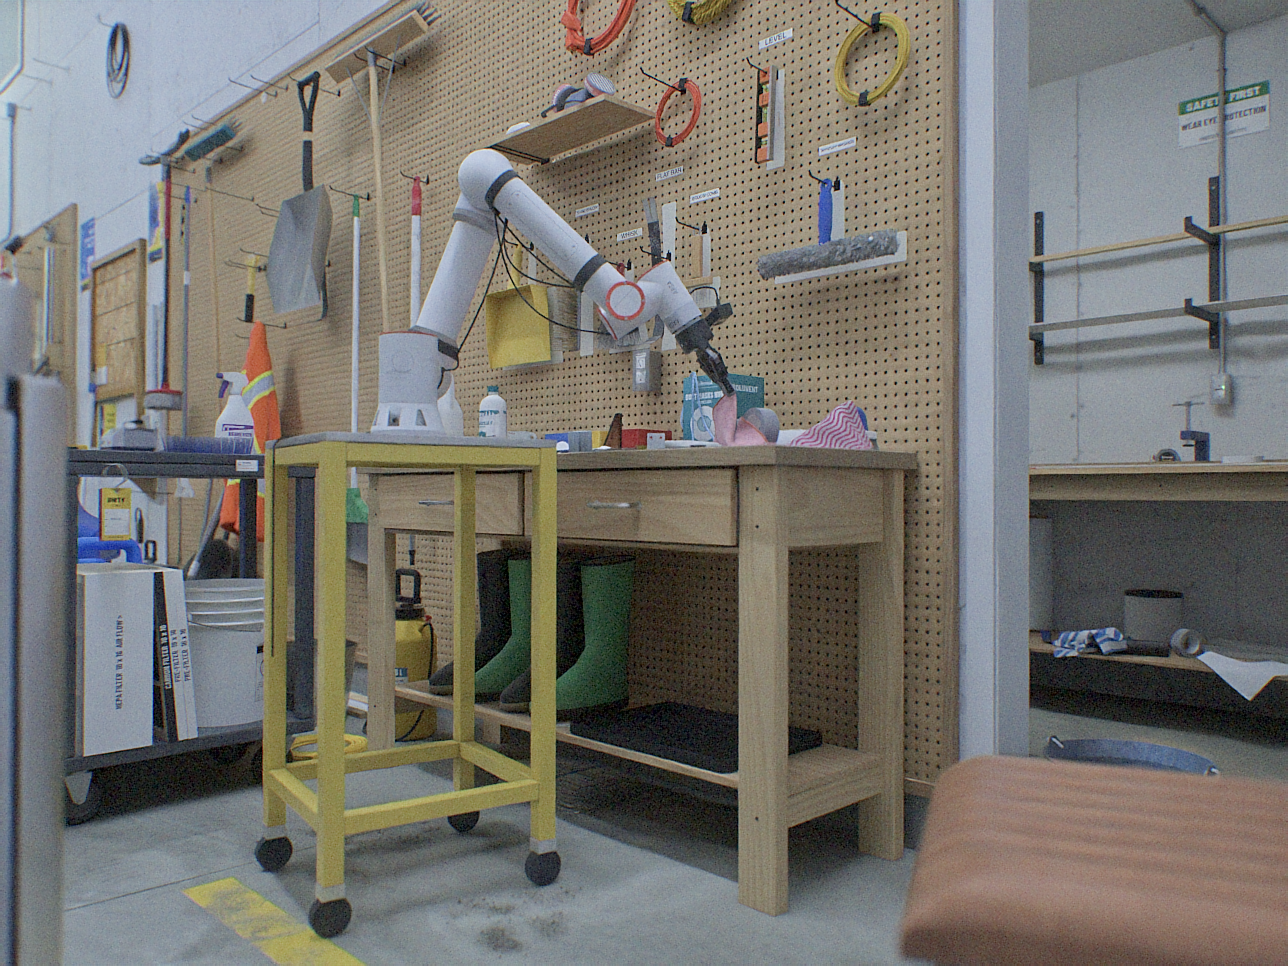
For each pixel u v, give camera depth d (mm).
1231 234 3629
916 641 2168
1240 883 762
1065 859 810
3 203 7852
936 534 2133
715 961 1669
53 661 982
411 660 3137
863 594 2181
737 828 2332
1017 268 2129
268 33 4514
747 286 2505
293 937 1753
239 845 2210
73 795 2327
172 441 2489
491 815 2420
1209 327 3657
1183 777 1047
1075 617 4012
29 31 7358
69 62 6649
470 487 2305
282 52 4412
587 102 2633
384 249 3614
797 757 2124
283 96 4344
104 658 2333
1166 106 3788
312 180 3892
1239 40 3616
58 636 991
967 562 2096
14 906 961
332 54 4036
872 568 2166
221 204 4804
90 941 1736
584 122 2749
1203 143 3694
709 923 1816
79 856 2141
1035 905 754
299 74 4239
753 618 1883
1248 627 3580
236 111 4690
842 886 1989
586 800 2451
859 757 2125
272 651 1918
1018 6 2138
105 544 2953
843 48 2285
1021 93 2146
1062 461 4054
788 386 2412
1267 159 3550
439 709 3501
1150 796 991
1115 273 3914
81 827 2326
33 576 960
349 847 2200
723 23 2568
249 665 2640
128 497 2338
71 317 6466
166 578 2431
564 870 2069
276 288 3992
